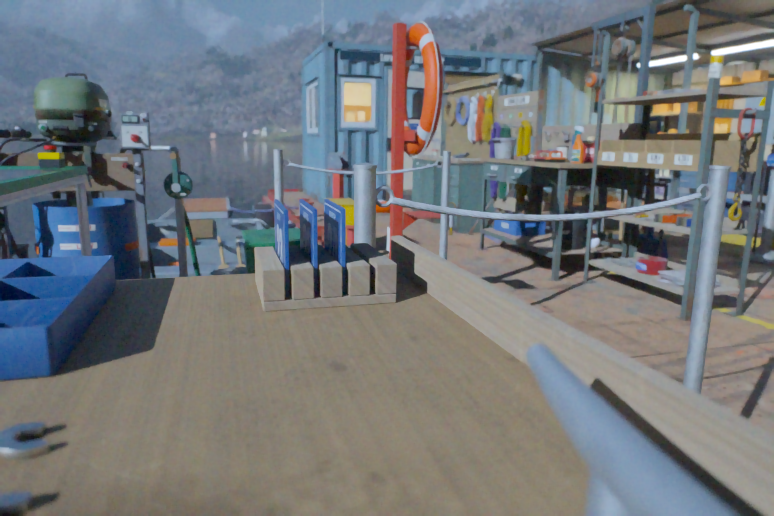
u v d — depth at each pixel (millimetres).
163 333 580
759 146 3217
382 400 438
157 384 460
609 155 3887
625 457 228
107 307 666
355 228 996
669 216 3528
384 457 359
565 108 9613
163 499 314
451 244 5655
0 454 347
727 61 8810
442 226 2692
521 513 307
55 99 2592
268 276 651
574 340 437
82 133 2665
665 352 2789
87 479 331
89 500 312
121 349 535
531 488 329
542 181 4465
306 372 488
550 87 9473
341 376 481
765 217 5022
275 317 638
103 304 665
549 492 325
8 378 461
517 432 392
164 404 426
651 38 4499
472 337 583
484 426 400
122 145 2666
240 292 740
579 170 4541
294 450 365
